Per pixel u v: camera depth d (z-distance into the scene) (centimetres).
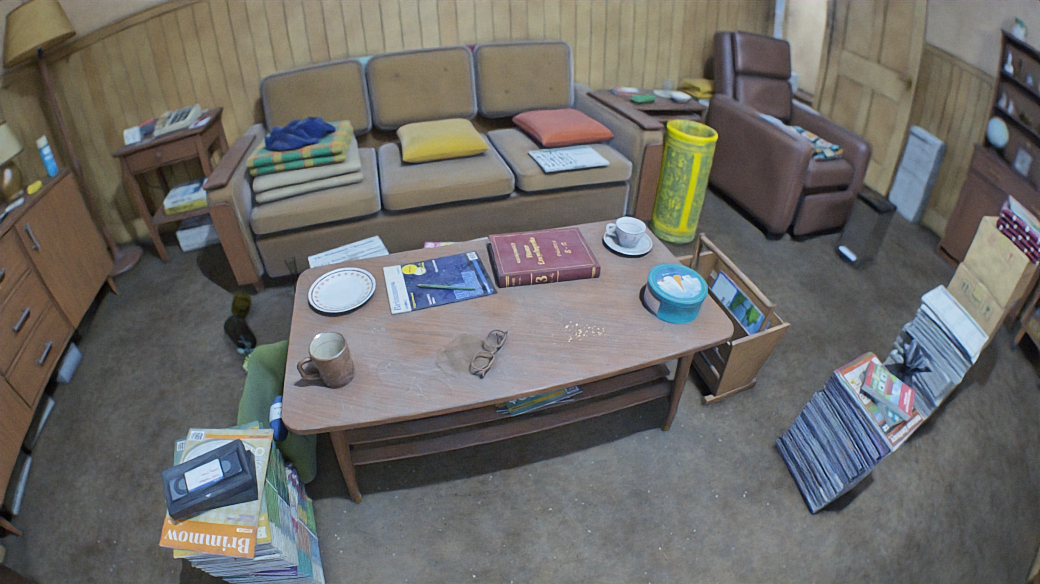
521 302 103.5
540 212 182.4
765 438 108.6
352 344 96.2
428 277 113.0
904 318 133.7
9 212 118.3
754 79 197.3
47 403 129.3
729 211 215.9
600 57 228.6
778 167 170.0
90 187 211.8
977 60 104.3
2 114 132.3
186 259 214.6
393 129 212.5
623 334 92.4
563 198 180.0
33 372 115.5
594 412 107.5
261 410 120.1
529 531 99.3
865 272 163.4
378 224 172.0
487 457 118.5
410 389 85.4
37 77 157.6
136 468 113.7
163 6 164.8
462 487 111.4
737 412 118.4
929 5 128.7
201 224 218.0
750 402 120.3
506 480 112.1
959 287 78.1
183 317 175.7
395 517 105.0
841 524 77.9
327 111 199.7
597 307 100.0
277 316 172.9
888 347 123.7
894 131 199.4
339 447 92.1
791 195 168.3
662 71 238.2
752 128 182.1
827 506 84.2
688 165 169.9
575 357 88.6
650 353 87.2
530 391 83.1
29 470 104.9
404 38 206.7
